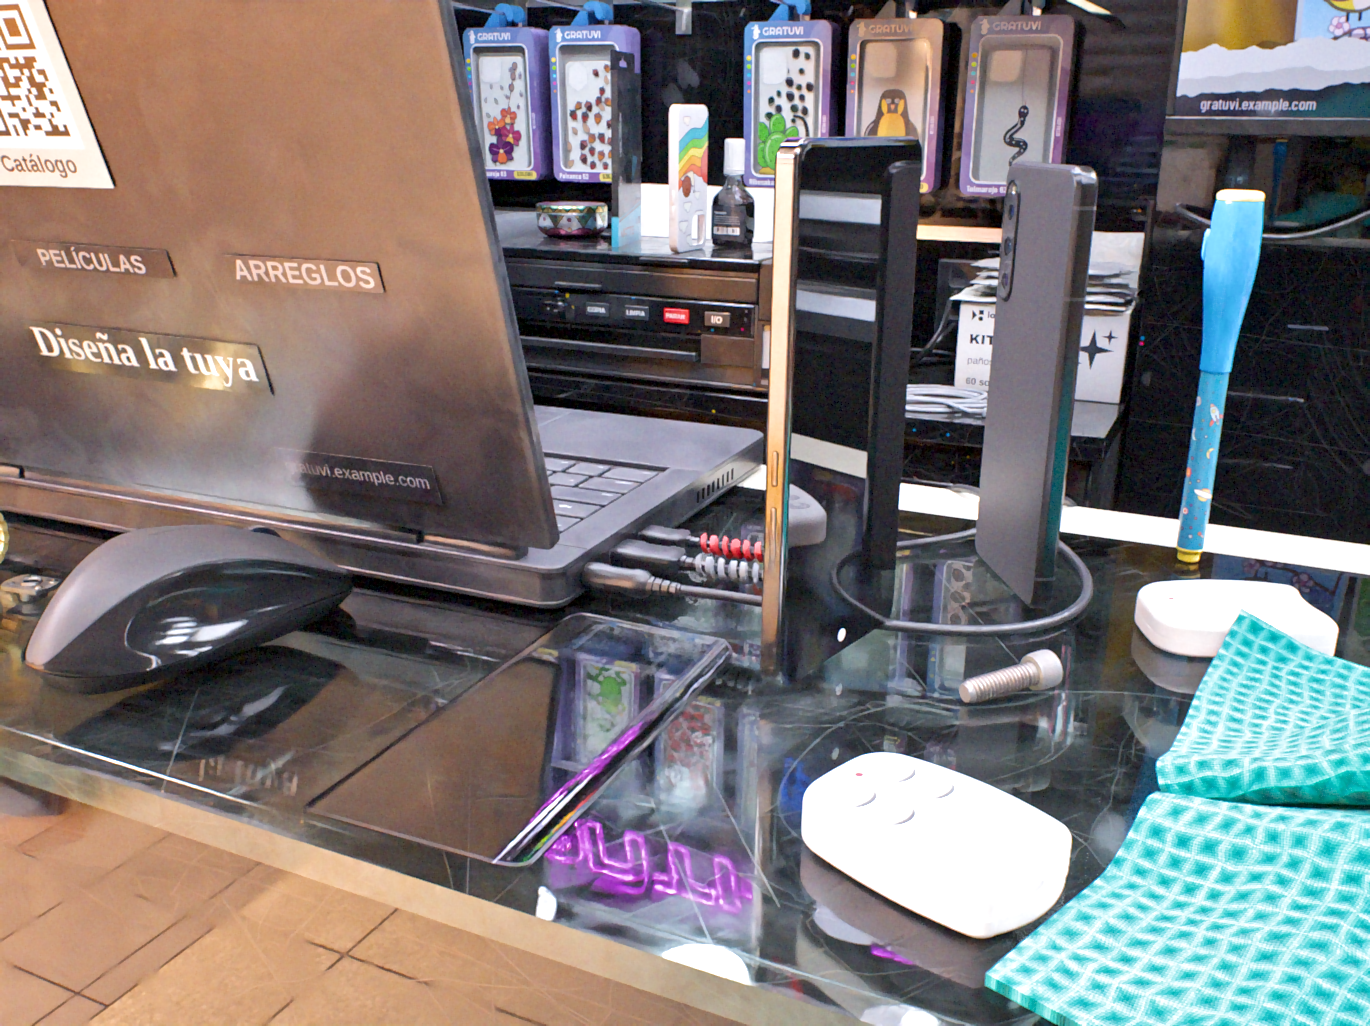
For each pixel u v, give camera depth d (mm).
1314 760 292
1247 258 453
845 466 379
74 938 377
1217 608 412
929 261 1567
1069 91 1416
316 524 470
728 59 1606
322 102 358
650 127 1679
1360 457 1228
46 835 368
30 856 375
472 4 1754
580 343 1407
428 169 357
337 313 403
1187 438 1293
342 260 389
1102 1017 239
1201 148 1211
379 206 372
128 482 501
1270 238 1152
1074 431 1205
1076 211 399
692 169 1359
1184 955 254
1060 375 416
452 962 306
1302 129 1110
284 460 454
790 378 344
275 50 355
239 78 365
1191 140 1213
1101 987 247
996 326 472
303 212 384
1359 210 1169
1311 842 270
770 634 369
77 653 367
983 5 1455
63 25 380
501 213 1663
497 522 429
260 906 333
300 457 449
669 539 484
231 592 397
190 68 370
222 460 469
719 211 1421
